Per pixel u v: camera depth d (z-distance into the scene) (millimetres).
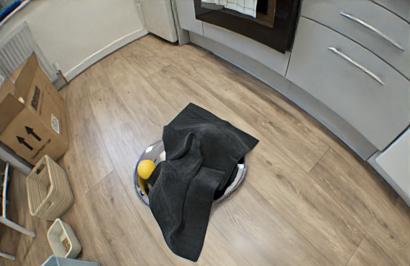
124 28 1123
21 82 362
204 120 773
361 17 312
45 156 530
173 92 876
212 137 652
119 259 501
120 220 569
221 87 888
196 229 564
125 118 800
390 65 341
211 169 639
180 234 554
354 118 561
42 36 601
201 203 565
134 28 1191
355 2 291
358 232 548
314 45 500
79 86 991
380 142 518
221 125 734
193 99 846
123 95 887
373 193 619
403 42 263
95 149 715
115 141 734
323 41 464
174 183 558
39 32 557
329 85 564
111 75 1008
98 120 803
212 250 537
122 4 936
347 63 452
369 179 649
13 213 511
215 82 908
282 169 672
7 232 446
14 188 585
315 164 682
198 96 856
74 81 1041
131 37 1228
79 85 998
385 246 510
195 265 512
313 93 647
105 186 630
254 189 635
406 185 482
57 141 639
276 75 815
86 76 1050
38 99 529
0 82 406
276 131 755
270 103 834
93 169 665
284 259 521
